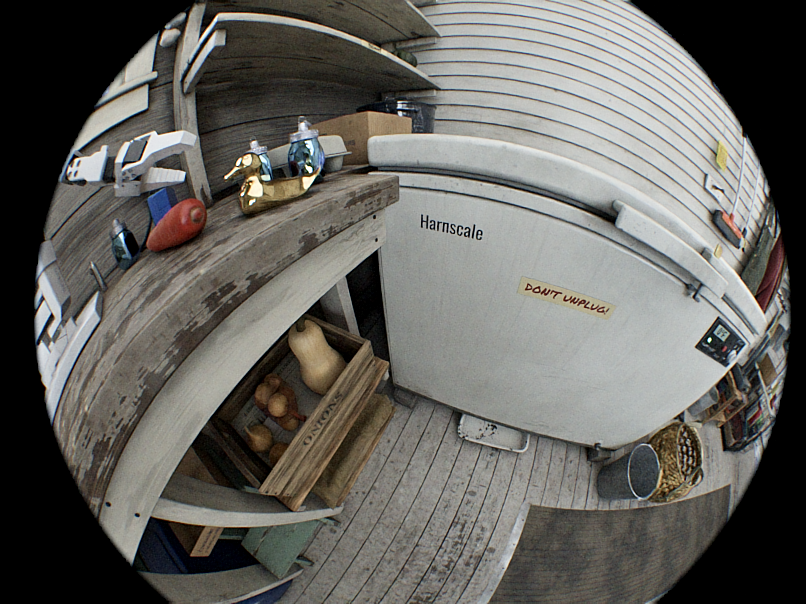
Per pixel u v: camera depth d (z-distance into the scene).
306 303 0.210
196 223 0.117
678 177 0.288
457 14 0.269
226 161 0.316
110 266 0.118
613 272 0.250
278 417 0.387
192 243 0.124
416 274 0.445
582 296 0.305
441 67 0.510
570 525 0.421
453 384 0.661
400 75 0.422
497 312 0.416
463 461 0.715
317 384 0.420
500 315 0.417
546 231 0.276
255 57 0.130
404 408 0.891
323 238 0.172
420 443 0.776
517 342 0.440
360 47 0.216
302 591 0.243
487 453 0.732
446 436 0.796
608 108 0.332
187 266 0.090
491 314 0.426
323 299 0.546
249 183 0.131
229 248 0.099
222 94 0.188
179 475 0.106
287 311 0.188
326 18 0.185
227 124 0.258
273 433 0.392
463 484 0.645
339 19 0.207
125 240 0.106
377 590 0.309
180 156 0.182
